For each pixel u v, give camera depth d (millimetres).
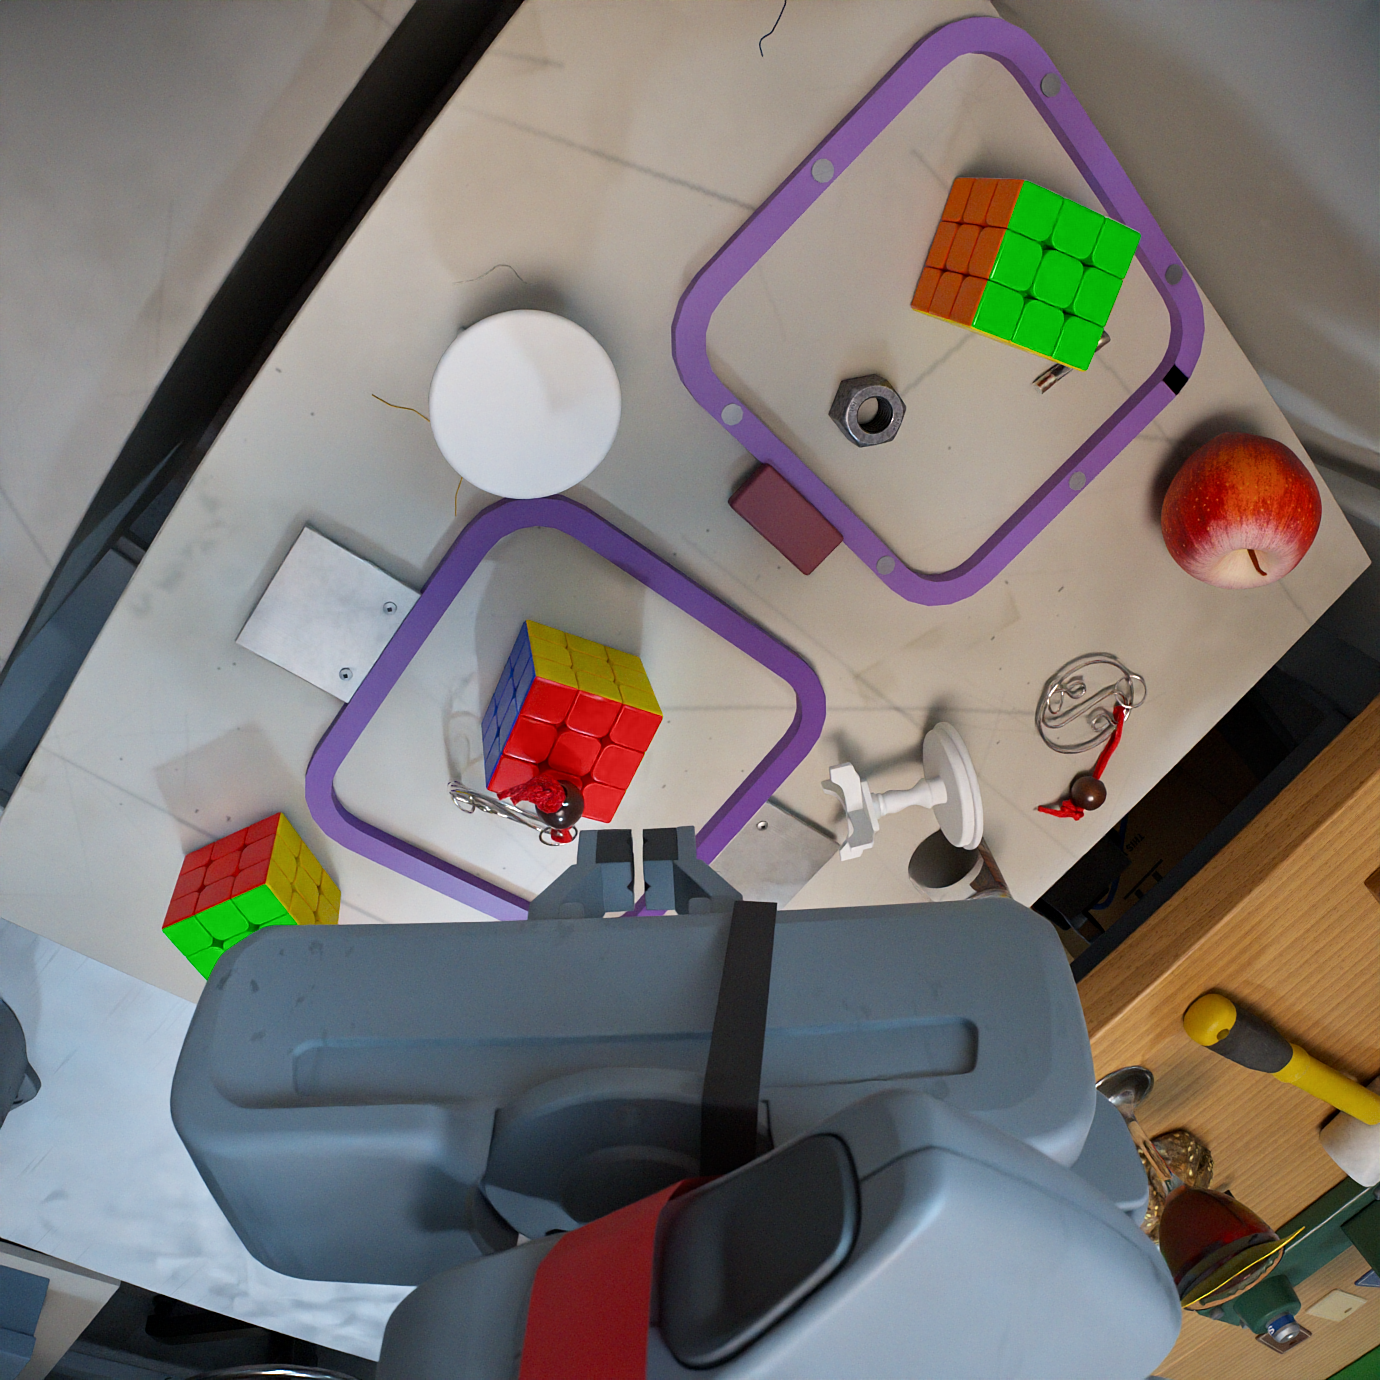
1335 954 590
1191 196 474
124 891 456
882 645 470
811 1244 109
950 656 481
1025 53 334
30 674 960
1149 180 493
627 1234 123
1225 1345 940
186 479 1099
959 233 354
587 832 278
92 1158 752
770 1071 198
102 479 449
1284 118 363
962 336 398
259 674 415
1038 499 438
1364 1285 945
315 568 388
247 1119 177
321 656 408
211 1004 209
